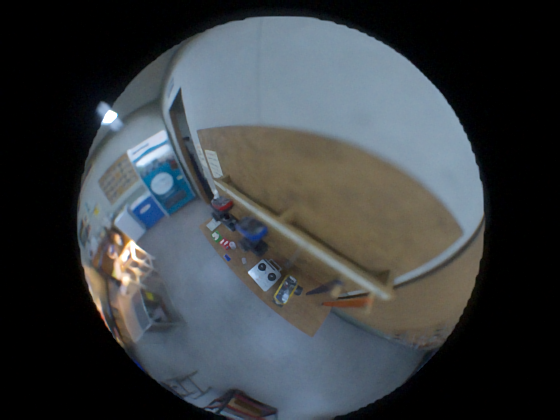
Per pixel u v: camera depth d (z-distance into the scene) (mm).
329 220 332
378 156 150
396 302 289
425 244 144
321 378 540
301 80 136
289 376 603
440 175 75
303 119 205
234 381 475
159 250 1529
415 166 113
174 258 1490
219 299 1217
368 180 191
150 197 1616
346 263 277
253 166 406
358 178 204
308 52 73
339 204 276
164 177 1560
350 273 267
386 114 99
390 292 209
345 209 272
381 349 630
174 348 565
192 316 991
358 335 890
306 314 564
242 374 581
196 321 961
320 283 690
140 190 1506
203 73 188
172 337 678
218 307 1147
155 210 1838
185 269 1408
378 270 298
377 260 282
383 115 104
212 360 642
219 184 511
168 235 1767
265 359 769
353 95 111
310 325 518
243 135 329
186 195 2193
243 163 434
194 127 539
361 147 162
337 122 168
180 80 249
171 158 1497
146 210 1620
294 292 523
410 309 235
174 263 1435
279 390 434
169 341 610
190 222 2011
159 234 1755
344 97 124
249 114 271
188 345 690
